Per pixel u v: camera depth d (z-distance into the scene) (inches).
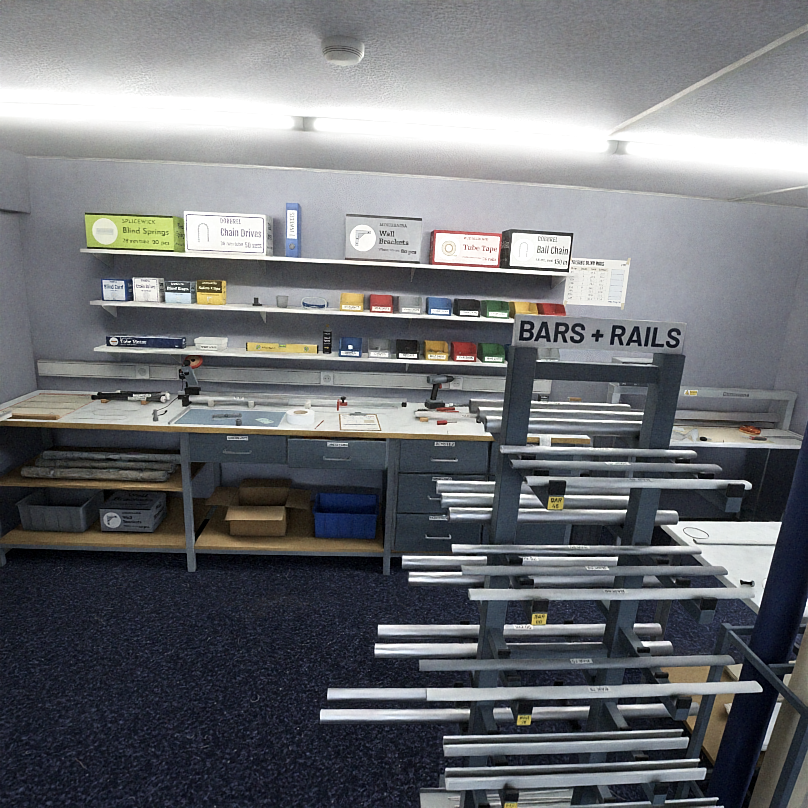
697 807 52.46
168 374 131.88
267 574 120.00
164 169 121.74
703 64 51.42
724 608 115.11
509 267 122.75
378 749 77.20
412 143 93.33
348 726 80.93
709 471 41.63
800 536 49.01
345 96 68.80
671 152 83.40
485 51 52.14
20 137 99.95
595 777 44.67
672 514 52.83
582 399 142.32
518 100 66.64
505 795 42.97
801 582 49.62
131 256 126.12
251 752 75.45
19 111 76.26
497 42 49.87
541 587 120.44
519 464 40.51
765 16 40.99
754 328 140.26
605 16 43.32
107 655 92.27
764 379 144.16
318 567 123.98
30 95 72.54
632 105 65.54
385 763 74.98
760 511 148.16
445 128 80.49
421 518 118.10
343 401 130.02
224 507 136.68
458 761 75.85
